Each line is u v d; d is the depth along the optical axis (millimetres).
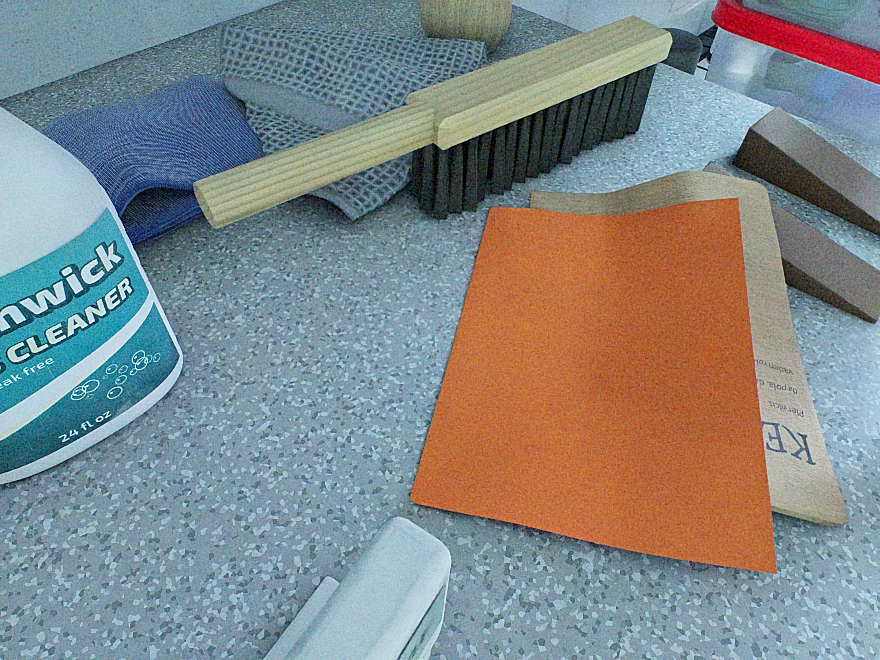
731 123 474
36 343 224
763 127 418
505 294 343
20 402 235
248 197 293
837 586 248
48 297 217
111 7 488
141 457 275
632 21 420
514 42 552
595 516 258
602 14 1068
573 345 319
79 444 268
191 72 499
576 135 424
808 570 252
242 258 360
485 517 262
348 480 271
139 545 250
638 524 255
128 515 258
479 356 315
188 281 347
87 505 260
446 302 343
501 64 374
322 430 287
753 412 276
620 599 242
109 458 274
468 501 263
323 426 289
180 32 539
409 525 180
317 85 425
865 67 758
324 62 430
